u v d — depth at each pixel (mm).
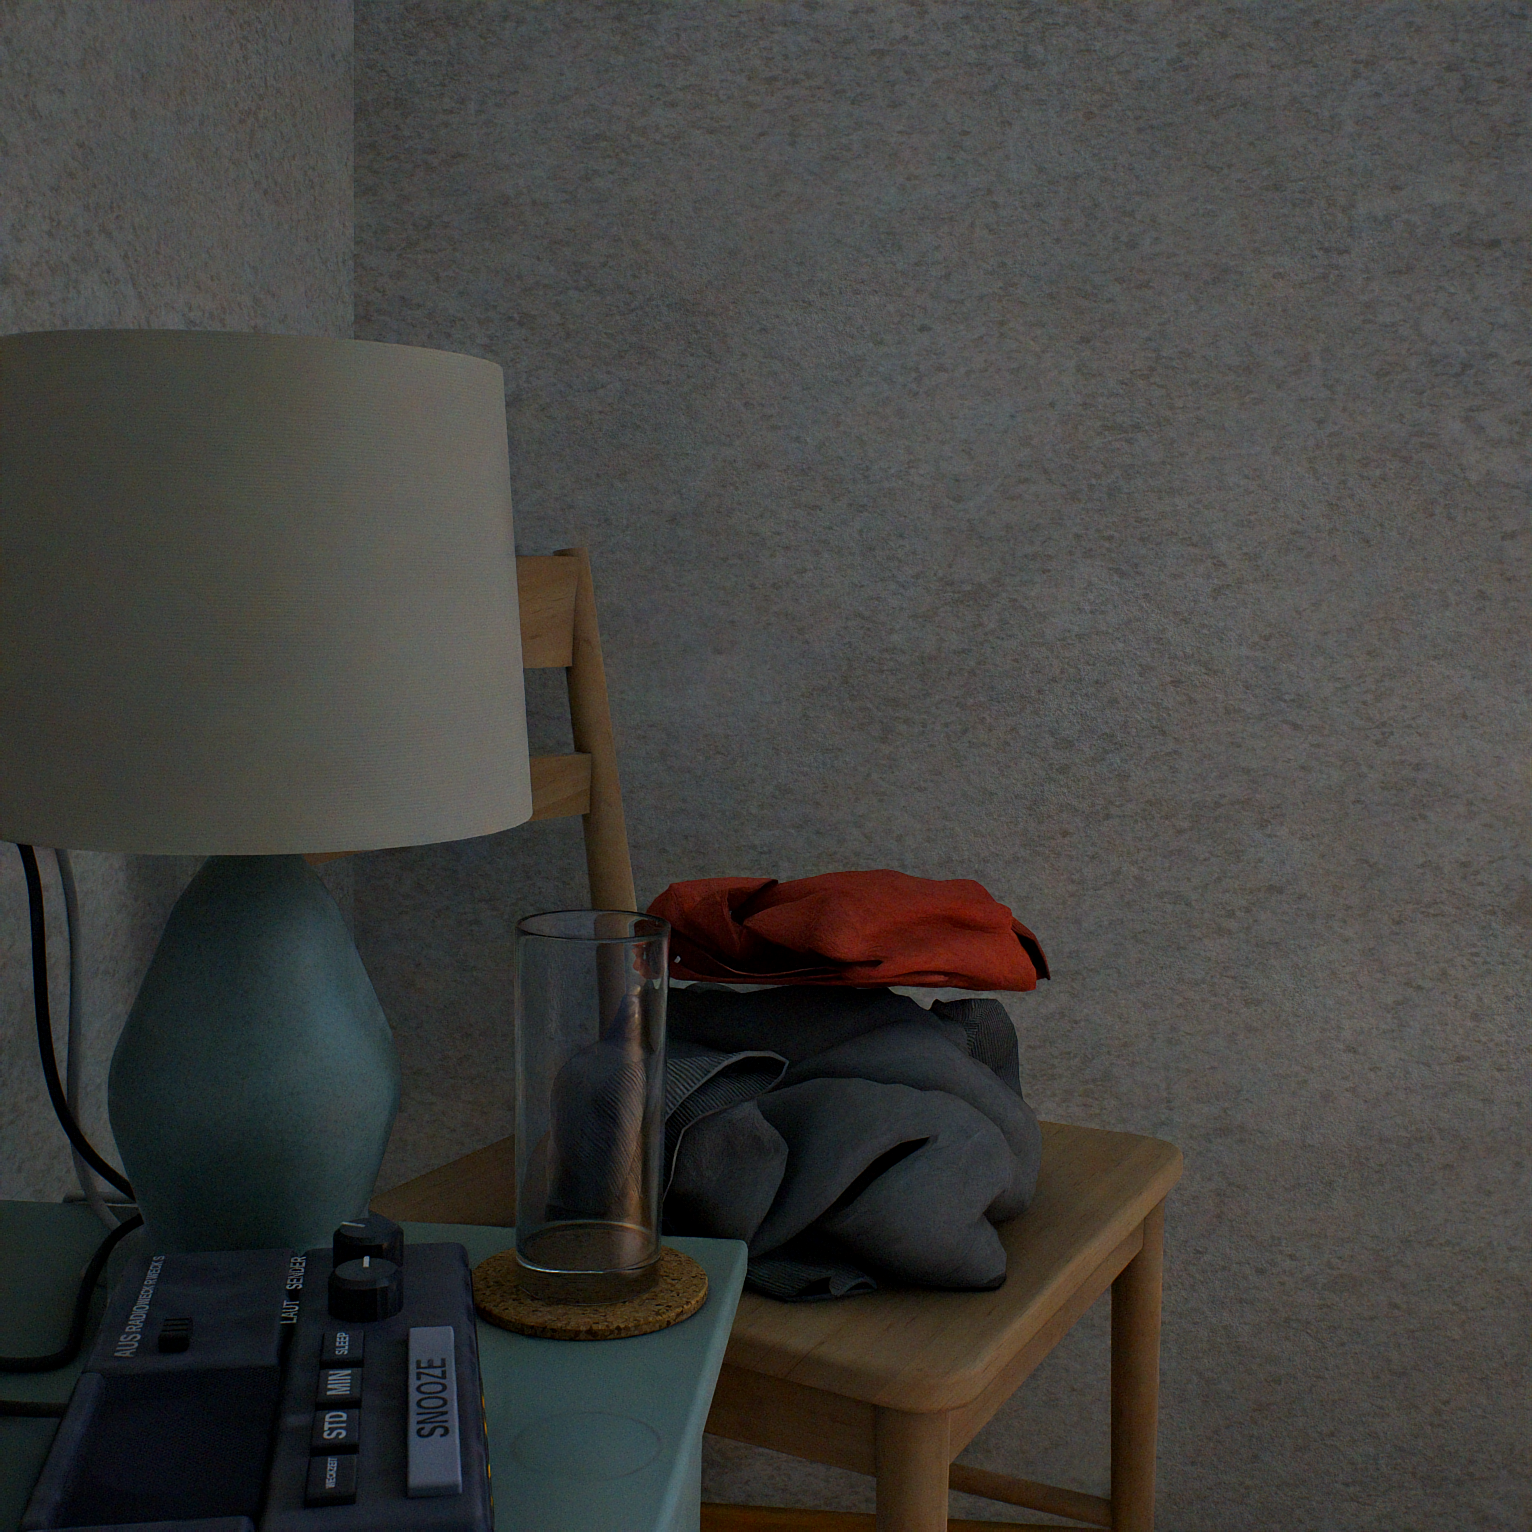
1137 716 1424
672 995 1142
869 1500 1507
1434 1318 1452
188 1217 686
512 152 1422
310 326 1348
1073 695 1427
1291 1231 1454
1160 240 1387
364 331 1446
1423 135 1364
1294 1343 1463
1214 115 1375
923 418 1416
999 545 1420
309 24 1326
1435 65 1358
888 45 1390
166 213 1095
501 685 684
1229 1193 1456
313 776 620
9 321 916
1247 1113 1448
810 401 1422
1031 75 1383
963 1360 888
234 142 1195
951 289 1404
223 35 1171
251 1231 687
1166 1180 1180
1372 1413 1464
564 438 1441
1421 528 1392
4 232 908
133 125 1047
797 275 1413
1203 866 1432
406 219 1435
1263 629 1410
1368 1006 1431
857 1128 976
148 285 1073
